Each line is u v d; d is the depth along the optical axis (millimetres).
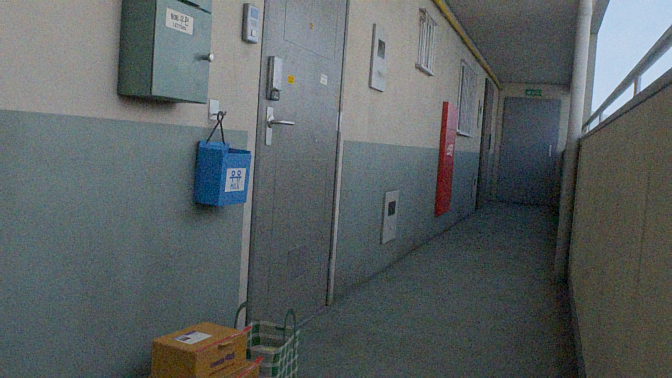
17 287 1358
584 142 4034
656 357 979
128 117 1681
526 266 5070
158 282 1880
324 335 2876
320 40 2969
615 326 1539
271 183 2593
